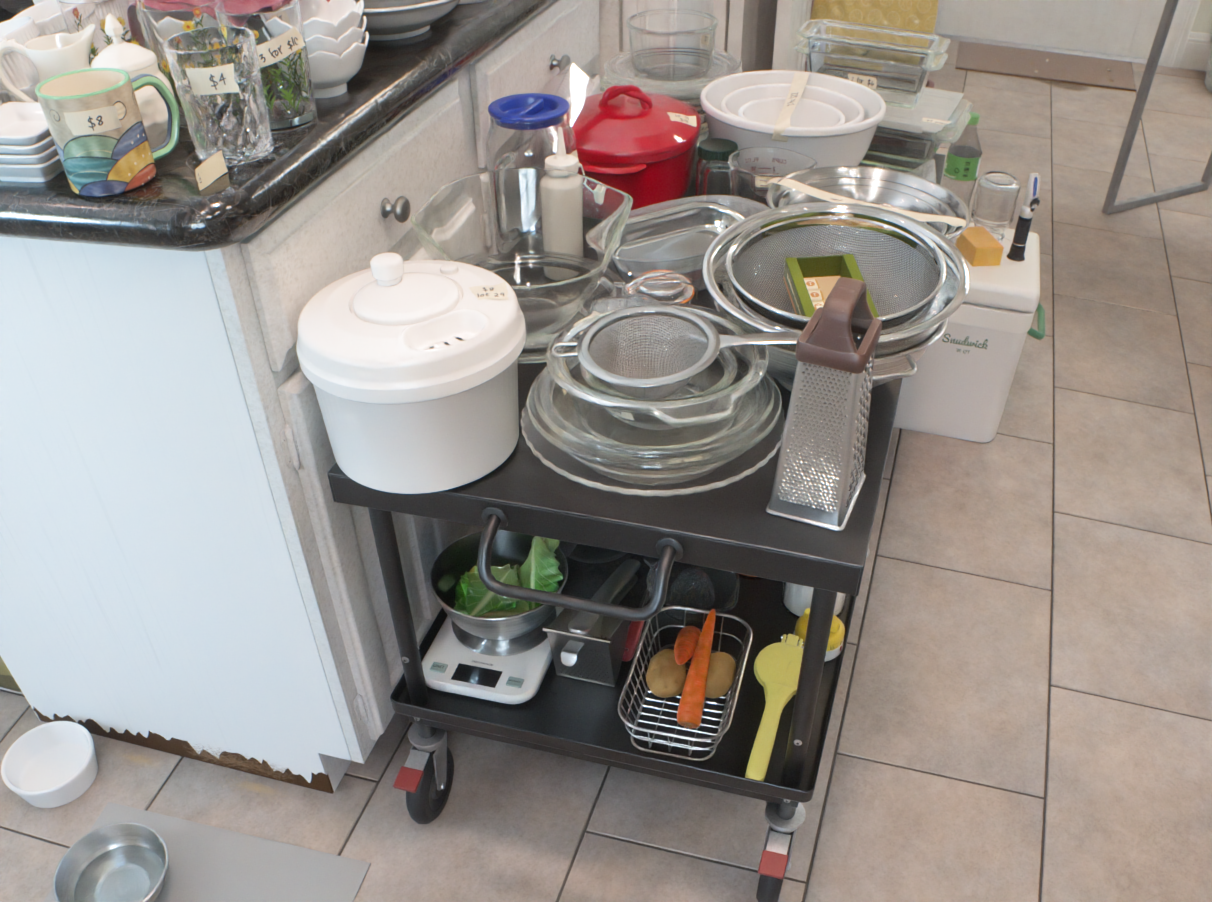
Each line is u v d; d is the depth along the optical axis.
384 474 1.082
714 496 1.100
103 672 1.549
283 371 1.097
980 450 2.209
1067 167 3.290
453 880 1.524
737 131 1.483
